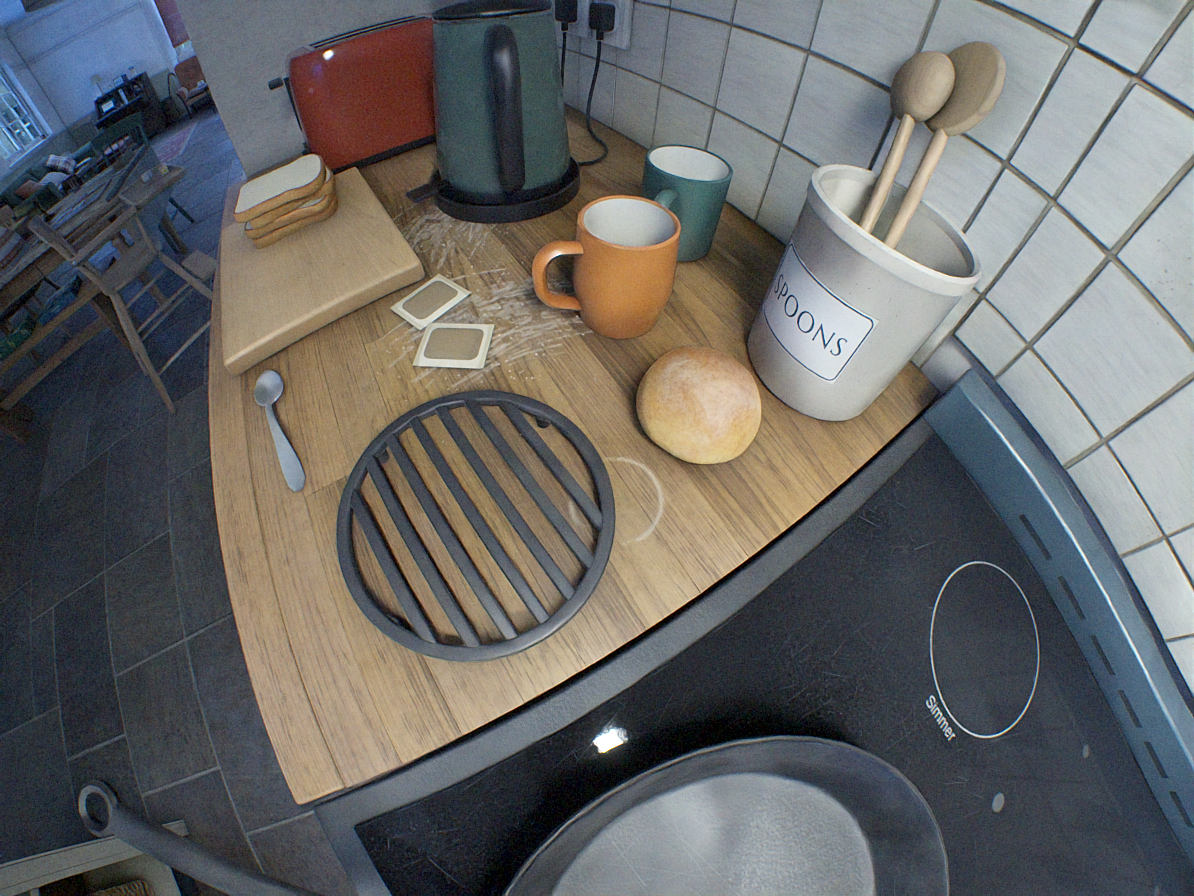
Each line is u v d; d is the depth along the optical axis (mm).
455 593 249
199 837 663
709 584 256
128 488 1190
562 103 378
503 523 273
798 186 375
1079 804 143
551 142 391
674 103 449
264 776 806
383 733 205
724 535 272
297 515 268
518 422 289
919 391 341
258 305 344
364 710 211
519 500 281
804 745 167
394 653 229
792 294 264
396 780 191
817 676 222
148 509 1158
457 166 392
